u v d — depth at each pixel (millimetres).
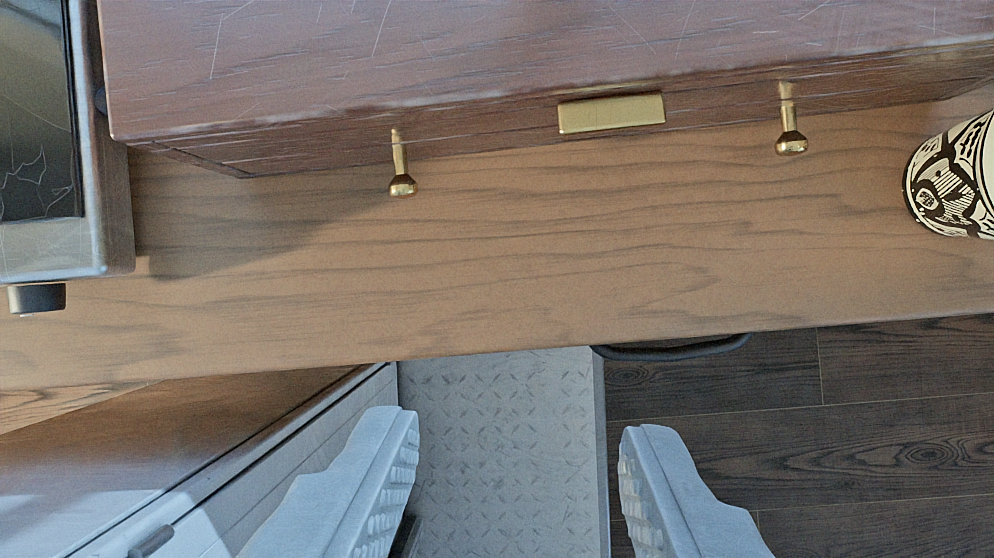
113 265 345
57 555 301
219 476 432
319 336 378
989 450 1197
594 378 1065
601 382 1065
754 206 368
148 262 382
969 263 363
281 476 531
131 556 330
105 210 342
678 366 1220
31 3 334
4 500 379
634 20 247
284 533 89
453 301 375
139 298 383
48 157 333
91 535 324
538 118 296
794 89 292
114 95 255
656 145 370
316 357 378
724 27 246
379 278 377
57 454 476
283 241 379
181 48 254
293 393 681
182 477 413
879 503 1204
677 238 370
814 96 313
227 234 380
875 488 1205
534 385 1068
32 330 385
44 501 375
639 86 259
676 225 370
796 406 1211
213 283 381
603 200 372
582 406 1065
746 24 245
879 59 255
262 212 380
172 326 382
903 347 1203
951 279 364
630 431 133
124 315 383
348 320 377
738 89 280
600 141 372
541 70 248
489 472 1071
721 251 369
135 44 255
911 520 1202
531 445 1068
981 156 283
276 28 253
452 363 1074
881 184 365
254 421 558
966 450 1198
